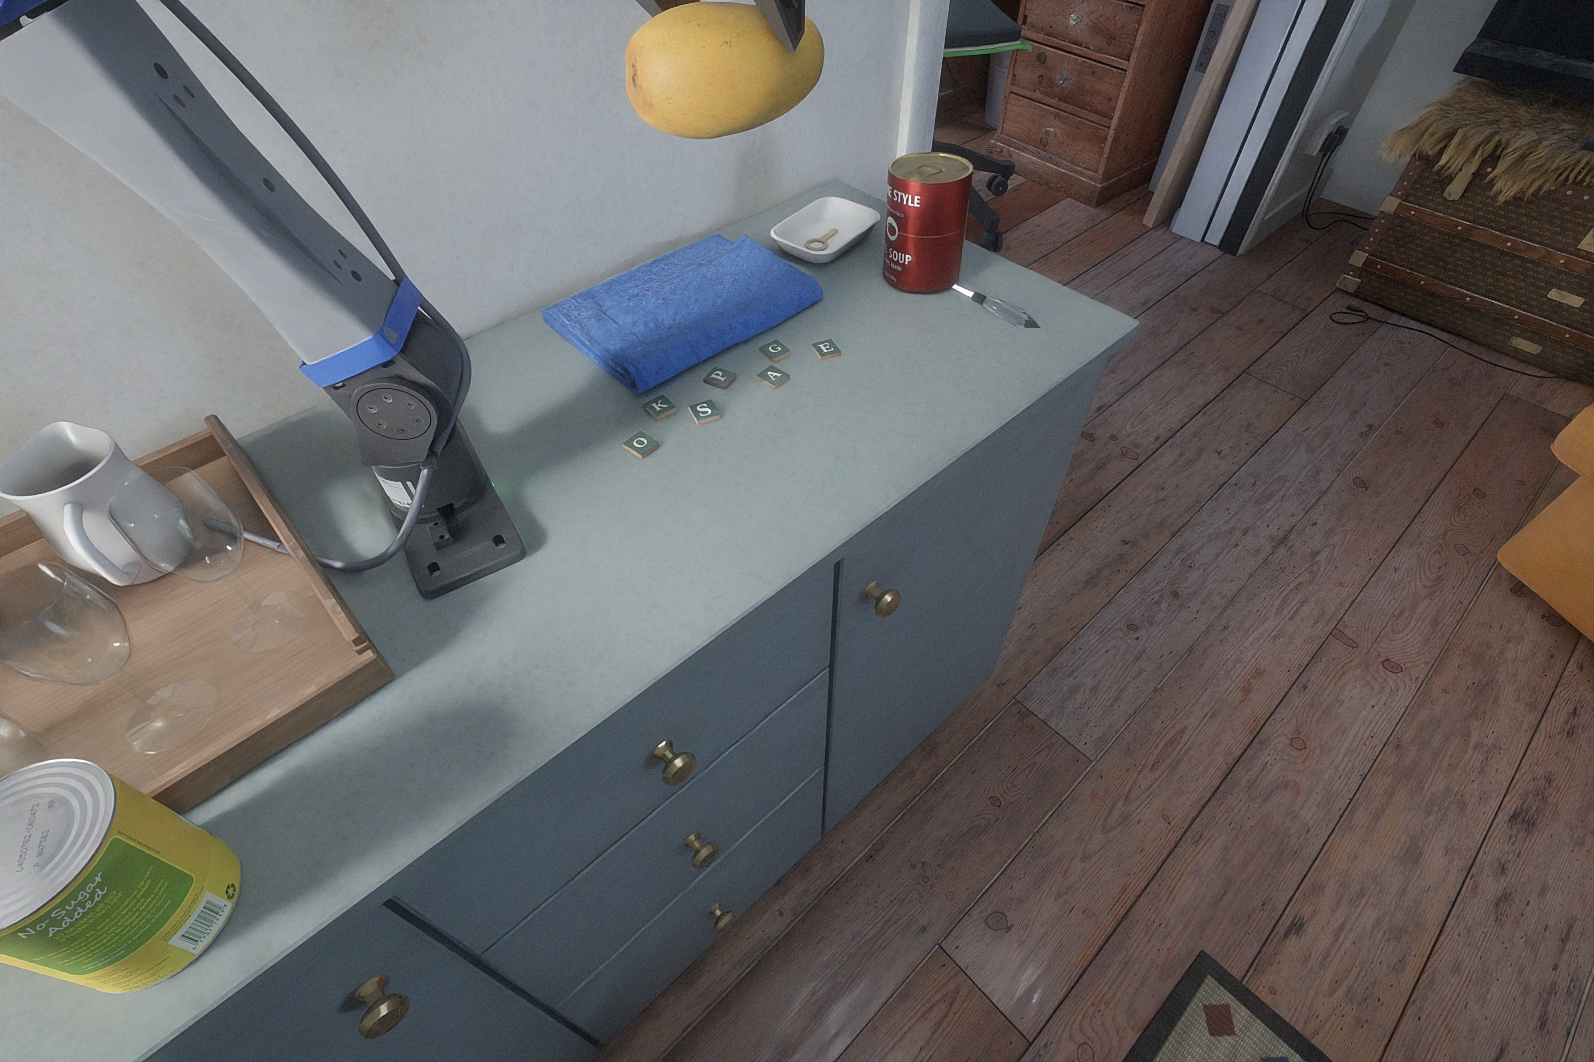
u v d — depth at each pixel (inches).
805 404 26.18
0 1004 14.53
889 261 30.53
